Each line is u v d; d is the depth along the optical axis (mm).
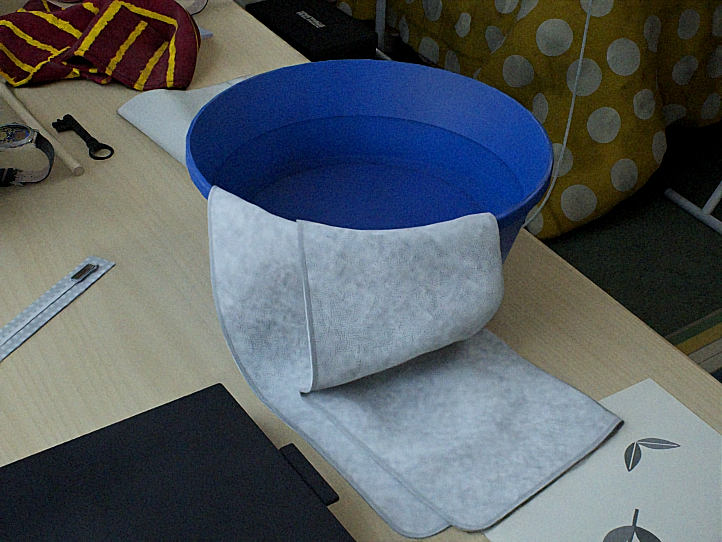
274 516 759
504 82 2702
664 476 854
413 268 861
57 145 1185
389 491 830
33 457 795
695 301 2551
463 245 864
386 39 3473
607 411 892
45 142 1133
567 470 856
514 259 1071
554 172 2658
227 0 1520
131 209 1117
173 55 1328
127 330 971
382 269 859
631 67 2595
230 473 789
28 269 1035
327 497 776
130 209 1117
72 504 762
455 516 810
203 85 1327
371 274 861
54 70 1308
